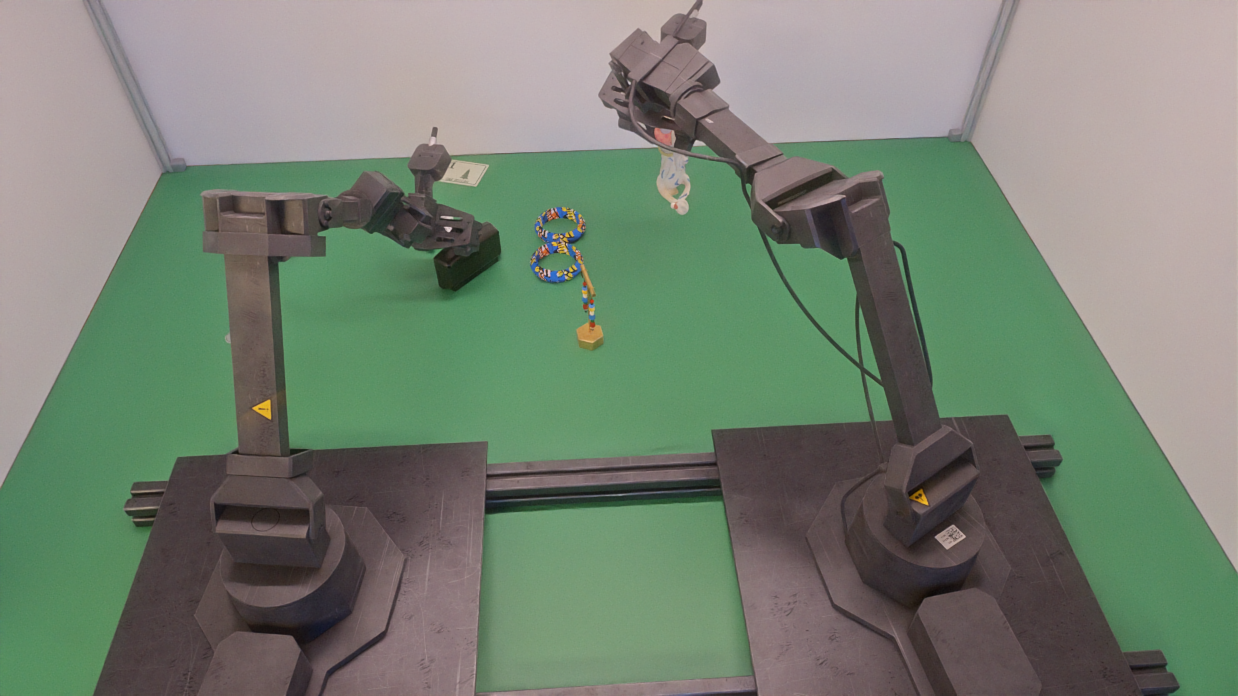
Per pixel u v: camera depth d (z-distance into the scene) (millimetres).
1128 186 1150
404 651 880
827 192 788
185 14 1355
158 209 1466
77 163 1277
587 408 1160
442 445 1061
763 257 1373
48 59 1217
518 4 1376
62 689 901
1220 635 936
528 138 1557
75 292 1257
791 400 1168
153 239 1411
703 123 892
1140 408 1147
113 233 1368
